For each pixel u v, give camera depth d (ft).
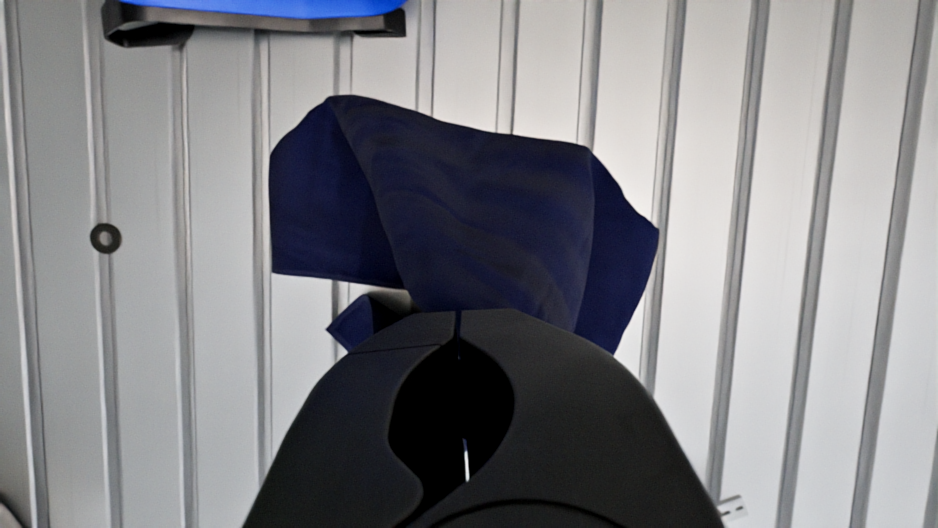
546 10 1.033
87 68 1.047
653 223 1.123
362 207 1.061
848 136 1.063
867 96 1.054
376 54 1.042
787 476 1.177
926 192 1.077
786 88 1.052
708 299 1.102
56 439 1.137
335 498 0.248
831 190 1.076
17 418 1.131
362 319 1.090
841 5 1.060
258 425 1.142
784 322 1.109
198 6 0.916
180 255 1.107
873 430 1.146
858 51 1.043
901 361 1.119
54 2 1.030
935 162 1.069
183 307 1.126
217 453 1.141
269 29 0.963
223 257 1.090
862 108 1.056
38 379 1.155
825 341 1.114
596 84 1.053
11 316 1.104
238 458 1.142
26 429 1.134
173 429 1.134
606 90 1.051
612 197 1.042
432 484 0.409
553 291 0.802
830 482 1.151
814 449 1.142
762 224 1.084
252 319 1.106
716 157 1.068
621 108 1.056
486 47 1.041
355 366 0.363
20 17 1.033
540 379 0.331
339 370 0.357
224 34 1.037
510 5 1.069
